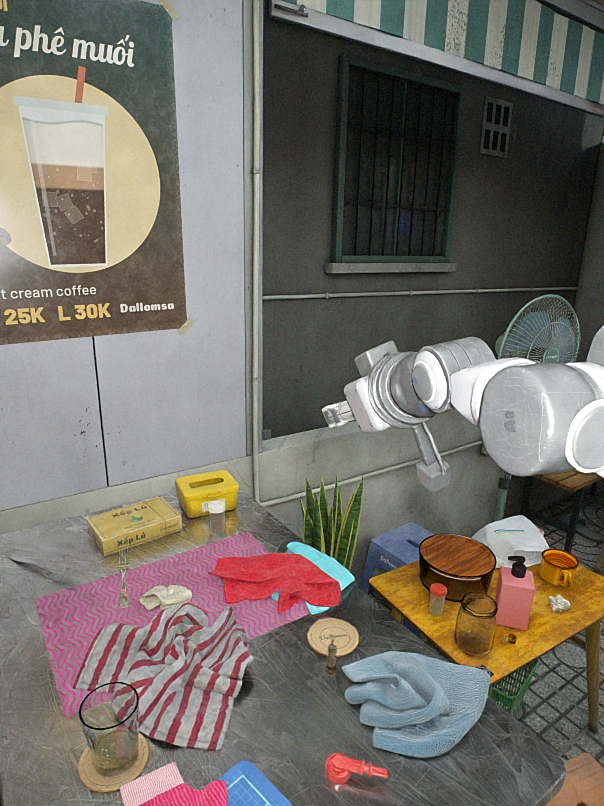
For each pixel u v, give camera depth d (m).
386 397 0.440
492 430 0.293
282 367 2.732
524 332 1.809
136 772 0.658
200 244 1.399
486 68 1.811
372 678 0.769
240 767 0.670
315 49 2.358
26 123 1.108
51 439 1.320
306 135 2.451
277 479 1.764
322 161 2.535
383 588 1.412
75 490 1.389
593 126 3.655
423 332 3.246
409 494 2.178
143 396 1.425
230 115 1.349
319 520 1.611
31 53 1.077
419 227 2.986
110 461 1.422
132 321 1.352
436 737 0.694
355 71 2.492
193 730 0.716
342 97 2.457
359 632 0.920
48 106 1.121
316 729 0.731
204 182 1.360
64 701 0.762
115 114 1.199
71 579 1.043
